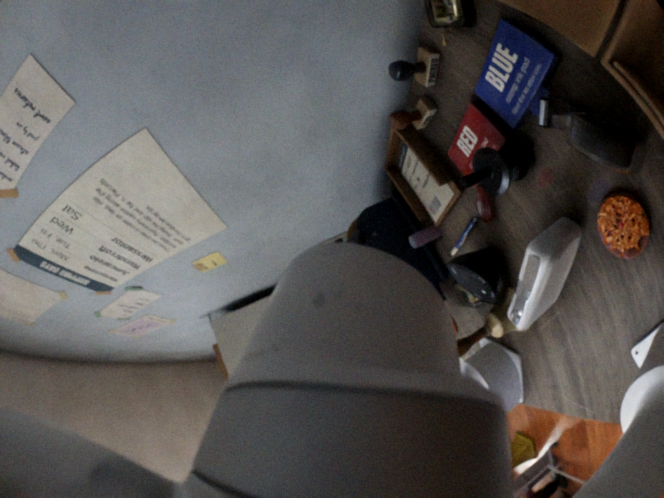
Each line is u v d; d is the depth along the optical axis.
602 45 0.055
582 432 0.778
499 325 0.303
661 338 0.061
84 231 0.300
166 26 0.144
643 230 0.089
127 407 0.926
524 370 0.331
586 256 0.171
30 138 0.125
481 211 0.300
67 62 0.100
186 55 0.187
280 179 0.461
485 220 0.304
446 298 0.567
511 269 0.309
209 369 2.040
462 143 0.278
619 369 0.128
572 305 0.205
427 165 0.364
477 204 0.303
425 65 0.254
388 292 0.065
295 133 0.374
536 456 1.298
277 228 0.618
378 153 0.513
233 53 0.214
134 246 0.409
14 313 0.282
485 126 0.226
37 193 0.185
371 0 0.199
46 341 0.473
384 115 0.412
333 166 0.494
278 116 0.330
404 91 0.370
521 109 0.167
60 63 0.094
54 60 0.085
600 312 0.161
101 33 0.104
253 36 0.204
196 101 0.247
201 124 0.281
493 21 0.139
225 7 0.157
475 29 0.167
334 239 0.825
